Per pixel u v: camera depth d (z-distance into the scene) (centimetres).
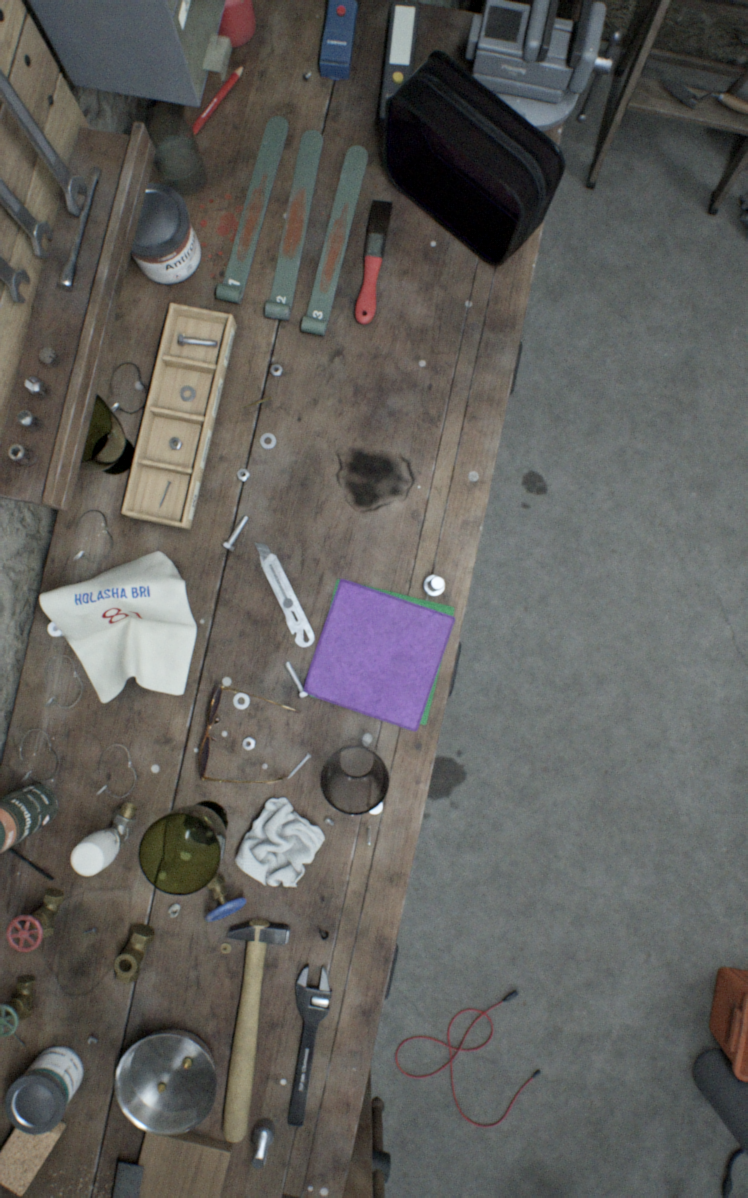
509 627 184.2
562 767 182.6
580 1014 179.9
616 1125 178.6
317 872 94.8
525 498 185.7
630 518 185.5
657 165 189.7
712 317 187.8
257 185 98.5
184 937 94.4
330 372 97.7
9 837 81.4
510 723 183.1
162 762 95.4
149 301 98.2
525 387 187.0
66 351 73.5
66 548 96.7
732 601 184.5
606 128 177.7
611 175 189.5
